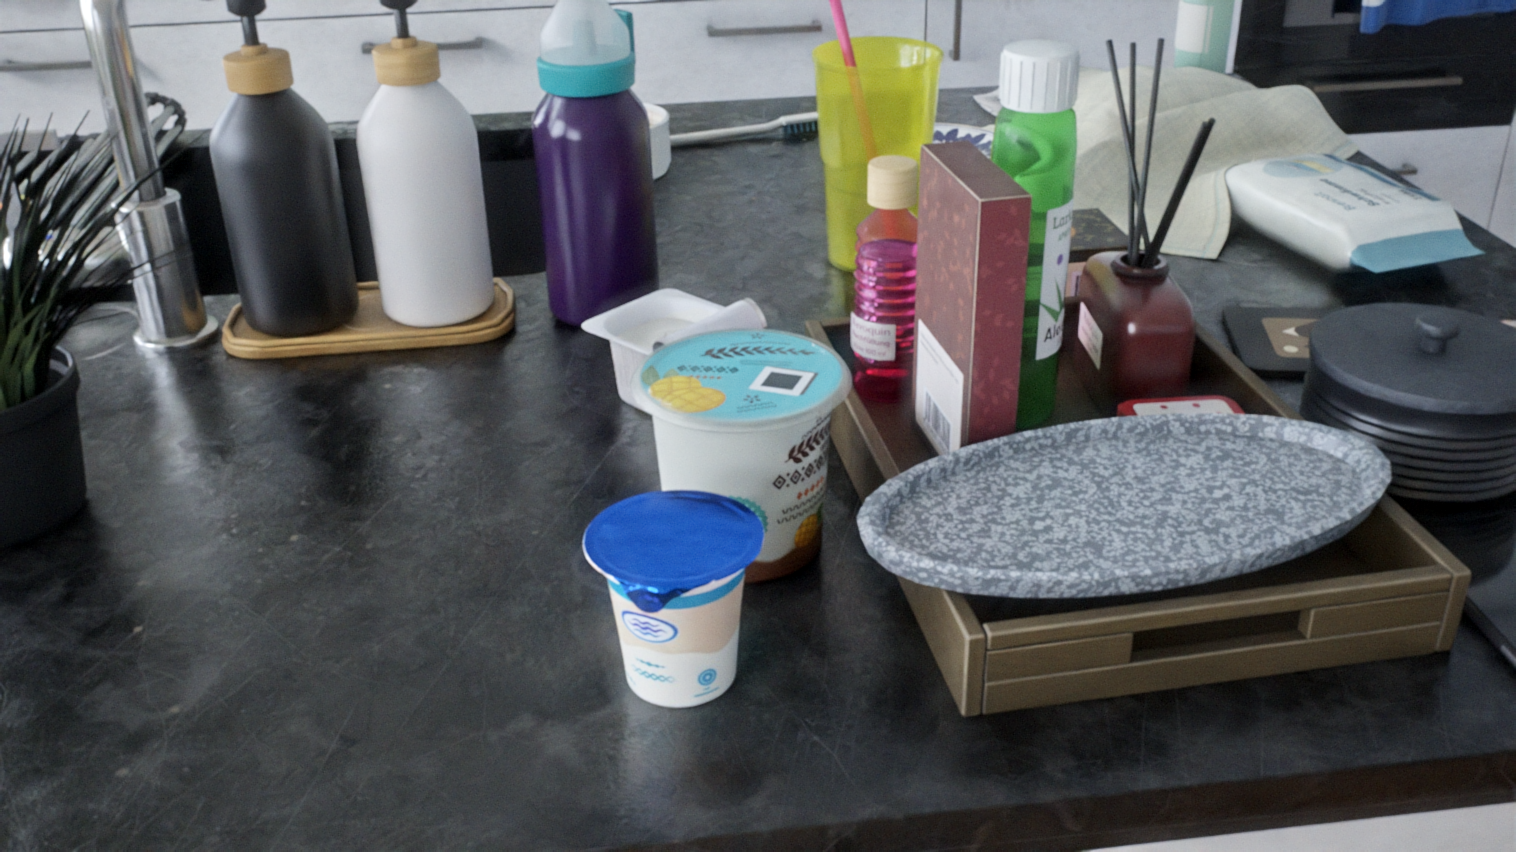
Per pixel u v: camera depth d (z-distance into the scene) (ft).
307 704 2.045
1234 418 2.357
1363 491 2.171
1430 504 2.457
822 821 1.824
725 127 4.443
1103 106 4.029
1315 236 3.338
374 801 1.870
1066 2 8.758
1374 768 1.898
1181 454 2.304
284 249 2.970
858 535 2.405
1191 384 2.791
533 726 1.994
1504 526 2.339
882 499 2.147
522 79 8.551
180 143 4.401
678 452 2.195
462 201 3.006
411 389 2.909
